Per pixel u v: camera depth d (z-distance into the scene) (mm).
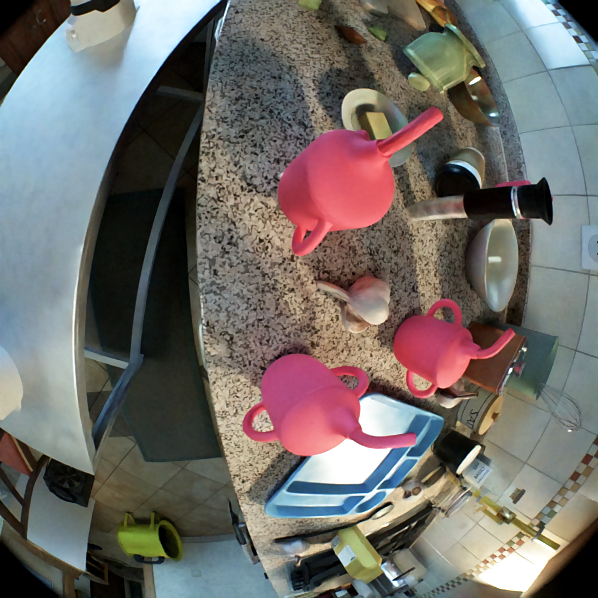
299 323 238
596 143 116
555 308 292
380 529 419
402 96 243
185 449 1115
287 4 167
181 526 1174
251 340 225
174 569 796
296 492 255
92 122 247
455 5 223
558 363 272
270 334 230
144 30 221
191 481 1156
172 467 1103
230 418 229
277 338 233
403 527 425
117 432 968
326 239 235
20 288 239
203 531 1248
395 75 235
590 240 196
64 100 205
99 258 859
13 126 156
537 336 265
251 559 523
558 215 266
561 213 258
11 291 229
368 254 254
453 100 267
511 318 392
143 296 839
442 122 273
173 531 1053
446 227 294
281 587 389
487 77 299
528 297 359
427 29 245
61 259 272
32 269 248
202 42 798
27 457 414
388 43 223
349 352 265
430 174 272
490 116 270
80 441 304
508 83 261
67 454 289
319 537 338
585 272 218
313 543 339
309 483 278
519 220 355
